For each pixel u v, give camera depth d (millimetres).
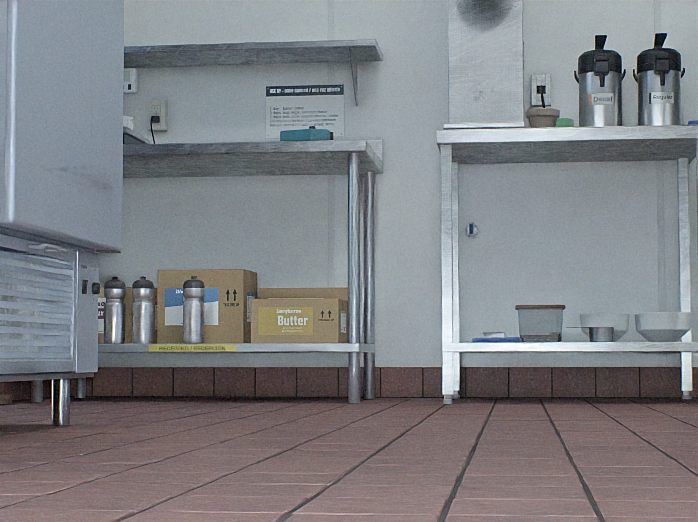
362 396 5207
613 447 2431
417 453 2284
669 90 4958
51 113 2786
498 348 4558
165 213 5353
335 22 5321
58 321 2992
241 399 5085
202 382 5284
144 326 4787
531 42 5225
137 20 5417
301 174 5269
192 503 1524
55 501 1549
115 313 4801
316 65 5319
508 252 5184
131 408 4259
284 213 5296
